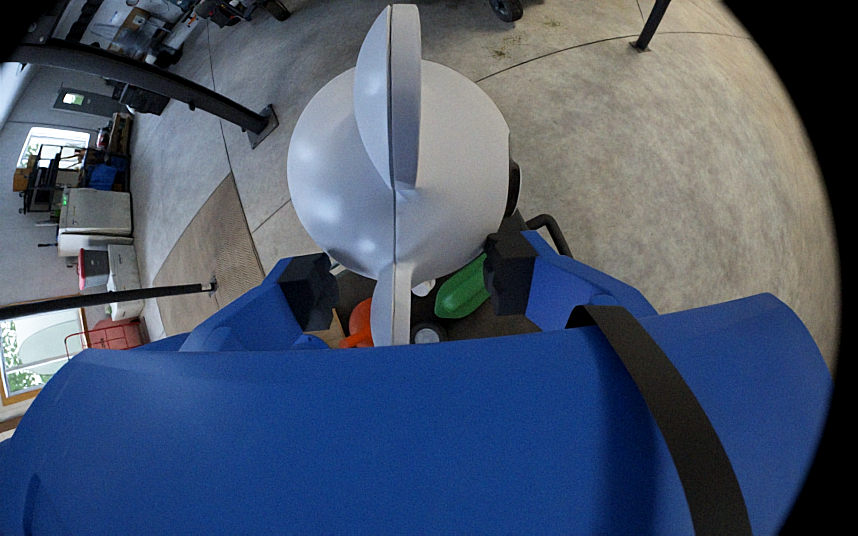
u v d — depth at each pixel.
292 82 1.390
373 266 0.065
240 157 1.617
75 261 2.010
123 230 2.409
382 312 0.058
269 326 0.064
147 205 2.340
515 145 1.011
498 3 0.748
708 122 0.481
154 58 1.814
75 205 1.682
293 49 1.358
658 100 0.627
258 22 1.466
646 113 0.690
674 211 0.741
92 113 2.114
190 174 1.893
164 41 2.508
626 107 0.736
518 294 0.061
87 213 1.863
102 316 2.292
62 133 1.572
